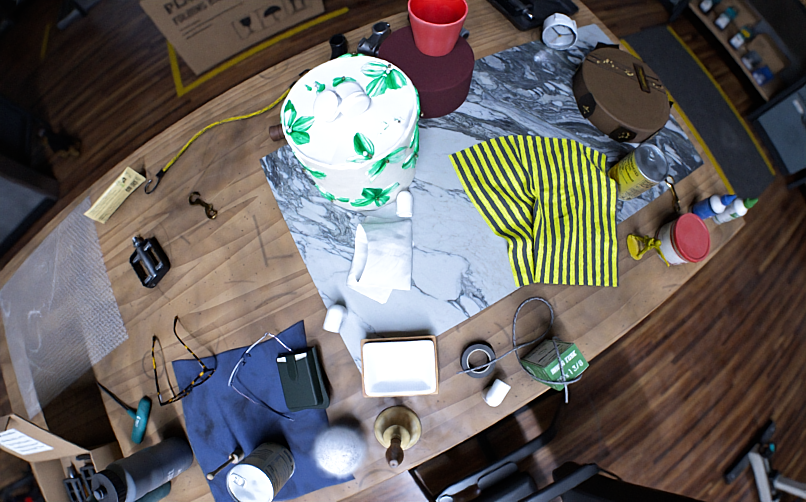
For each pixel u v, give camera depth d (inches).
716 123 65.43
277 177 24.88
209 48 61.97
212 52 63.42
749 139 65.01
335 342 22.56
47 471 17.41
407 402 21.81
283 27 68.28
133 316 22.63
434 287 23.32
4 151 47.07
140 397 21.35
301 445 21.06
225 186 24.78
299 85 18.19
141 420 20.29
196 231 24.04
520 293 23.28
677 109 65.74
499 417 21.59
